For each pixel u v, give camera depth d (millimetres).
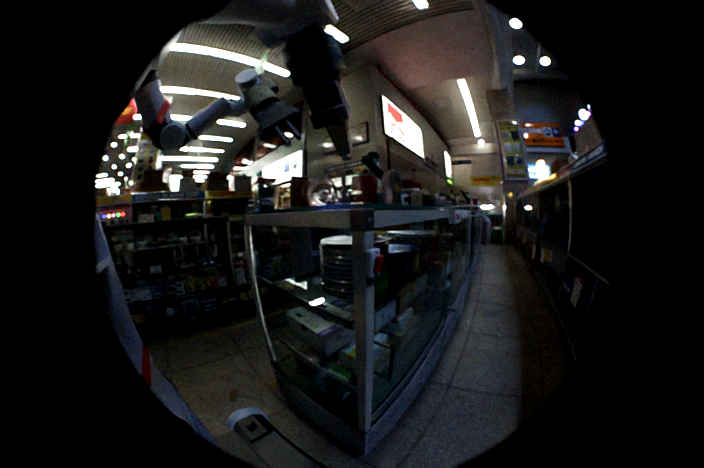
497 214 8200
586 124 485
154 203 1672
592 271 476
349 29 2524
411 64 3624
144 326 715
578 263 684
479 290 1887
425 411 573
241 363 883
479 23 1632
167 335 873
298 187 2312
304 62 192
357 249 280
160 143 279
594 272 450
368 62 3671
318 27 171
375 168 752
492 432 304
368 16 2147
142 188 1578
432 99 5346
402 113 4818
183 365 661
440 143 8469
